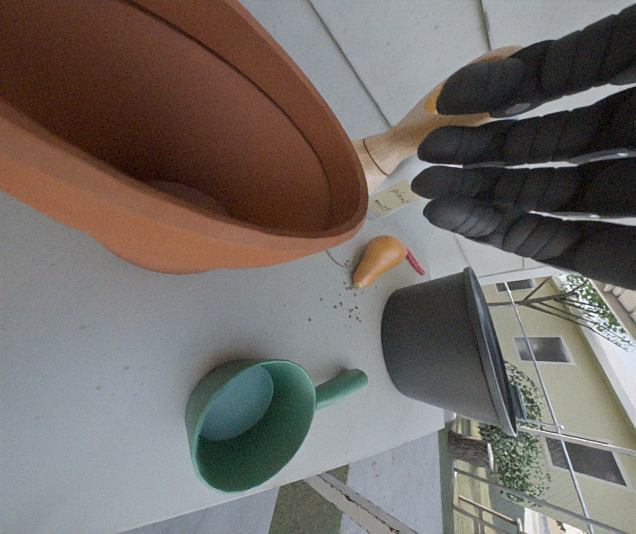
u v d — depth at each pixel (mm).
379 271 264
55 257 87
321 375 188
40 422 70
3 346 69
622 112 51
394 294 340
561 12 178
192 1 59
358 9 204
